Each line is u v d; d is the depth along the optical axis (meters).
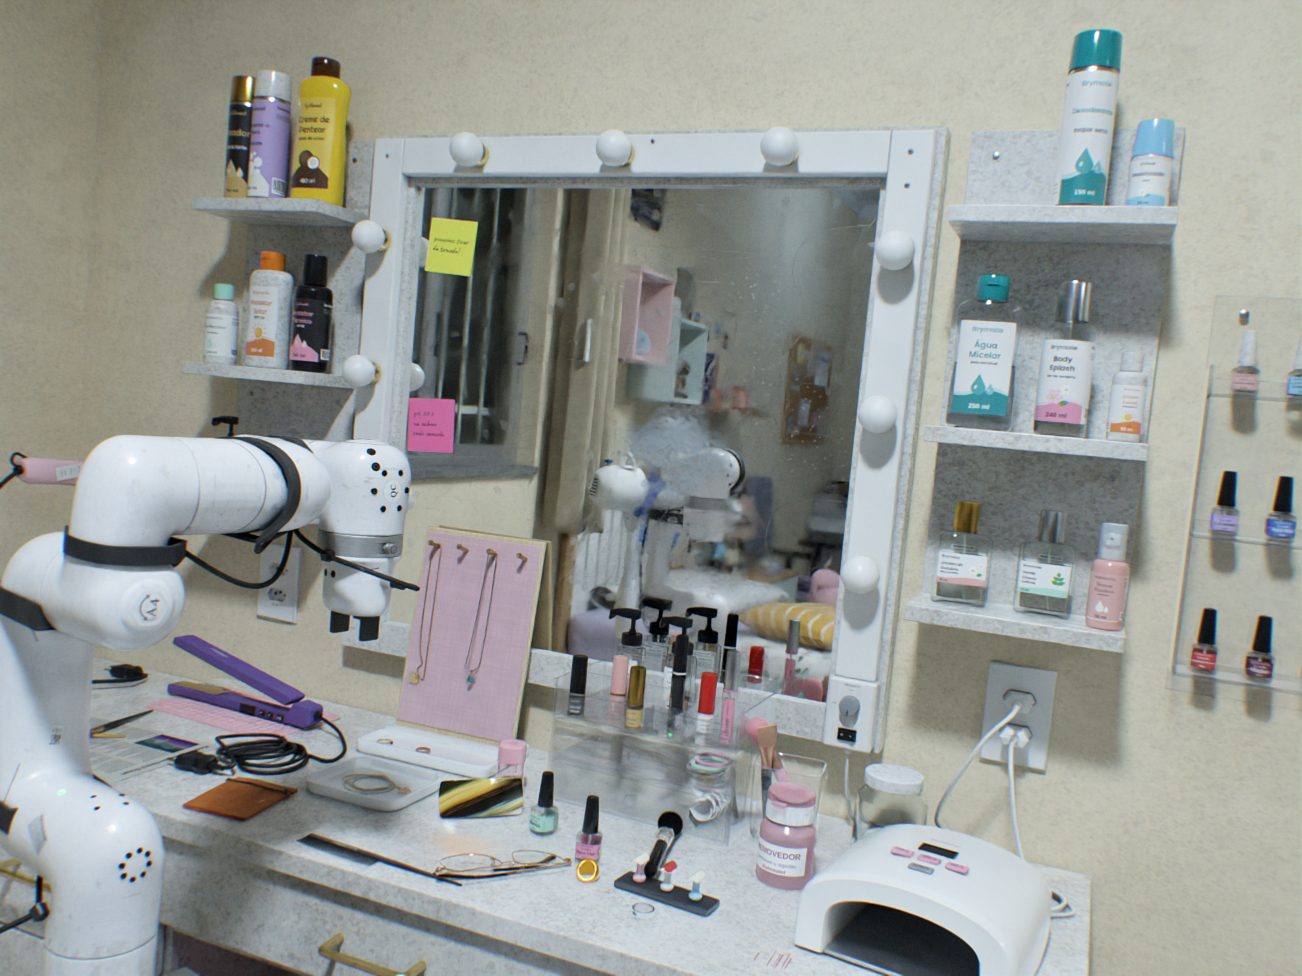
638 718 1.287
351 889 1.083
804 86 1.349
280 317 1.581
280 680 1.549
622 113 1.445
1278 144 1.154
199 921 1.177
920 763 1.318
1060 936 1.080
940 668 1.306
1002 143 1.250
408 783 1.327
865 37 1.318
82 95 1.781
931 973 0.967
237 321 1.615
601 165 1.399
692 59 1.405
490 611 1.482
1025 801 1.273
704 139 1.345
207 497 0.840
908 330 1.256
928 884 0.959
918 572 1.313
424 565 1.525
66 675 0.897
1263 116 1.159
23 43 1.678
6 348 1.709
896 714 1.328
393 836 1.175
